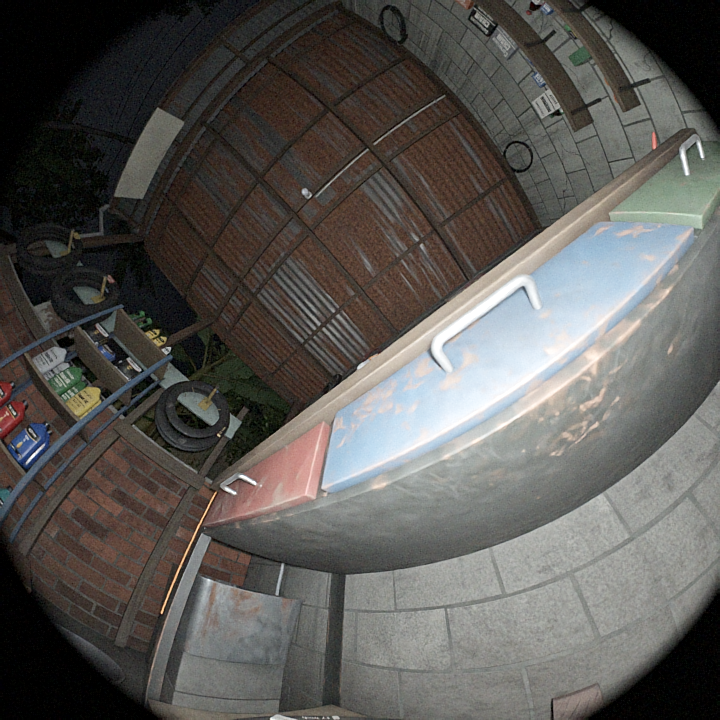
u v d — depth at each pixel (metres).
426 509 0.196
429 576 0.452
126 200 1.227
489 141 1.141
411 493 0.171
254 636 0.328
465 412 0.145
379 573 0.544
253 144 1.274
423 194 1.503
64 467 0.369
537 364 0.125
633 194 0.123
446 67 0.780
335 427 0.267
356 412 0.258
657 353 0.099
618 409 0.130
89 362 0.663
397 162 1.383
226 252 1.751
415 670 0.239
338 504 0.183
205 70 0.683
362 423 0.230
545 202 1.214
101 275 0.817
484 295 0.218
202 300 1.986
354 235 1.697
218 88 0.879
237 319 2.034
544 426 0.131
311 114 1.178
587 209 0.160
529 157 1.010
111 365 0.687
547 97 0.466
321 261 1.796
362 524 0.218
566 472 0.184
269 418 3.677
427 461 0.150
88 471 0.512
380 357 0.287
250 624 0.352
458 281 1.833
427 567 0.478
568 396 0.116
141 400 1.734
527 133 0.851
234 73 0.821
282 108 1.131
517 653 0.173
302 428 0.325
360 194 1.526
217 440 1.199
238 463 0.427
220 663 0.202
